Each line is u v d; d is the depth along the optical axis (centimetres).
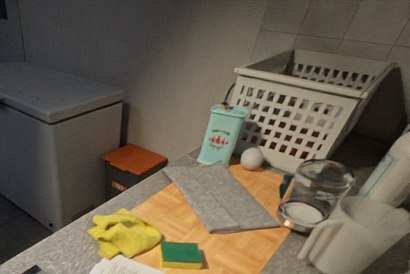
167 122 170.1
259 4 116.0
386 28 95.9
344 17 101.3
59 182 166.2
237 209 73.7
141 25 153.3
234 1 121.1
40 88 166.8
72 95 158.4
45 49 210.7
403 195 61.4
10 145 180.7
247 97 88.2
